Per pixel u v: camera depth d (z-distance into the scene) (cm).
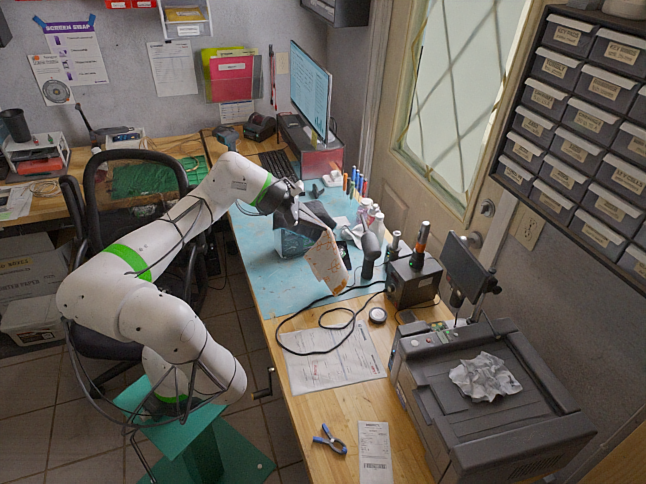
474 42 131.7
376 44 182.6
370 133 208.5
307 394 113.6
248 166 107.0
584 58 79.2
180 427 122.2
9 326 205.2
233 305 242.6
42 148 202.9
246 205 182.2
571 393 117.9
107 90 215.7
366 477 97.6
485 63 128.9
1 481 166.9
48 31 192.2
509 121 98.5
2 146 194.6
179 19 183.0
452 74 145.0
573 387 116.8
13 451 176.0
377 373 119.2
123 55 208.5
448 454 87.8
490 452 84.4
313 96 180.4
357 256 158.1
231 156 105.1
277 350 124.4
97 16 195.2
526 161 99.1
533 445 85.7
